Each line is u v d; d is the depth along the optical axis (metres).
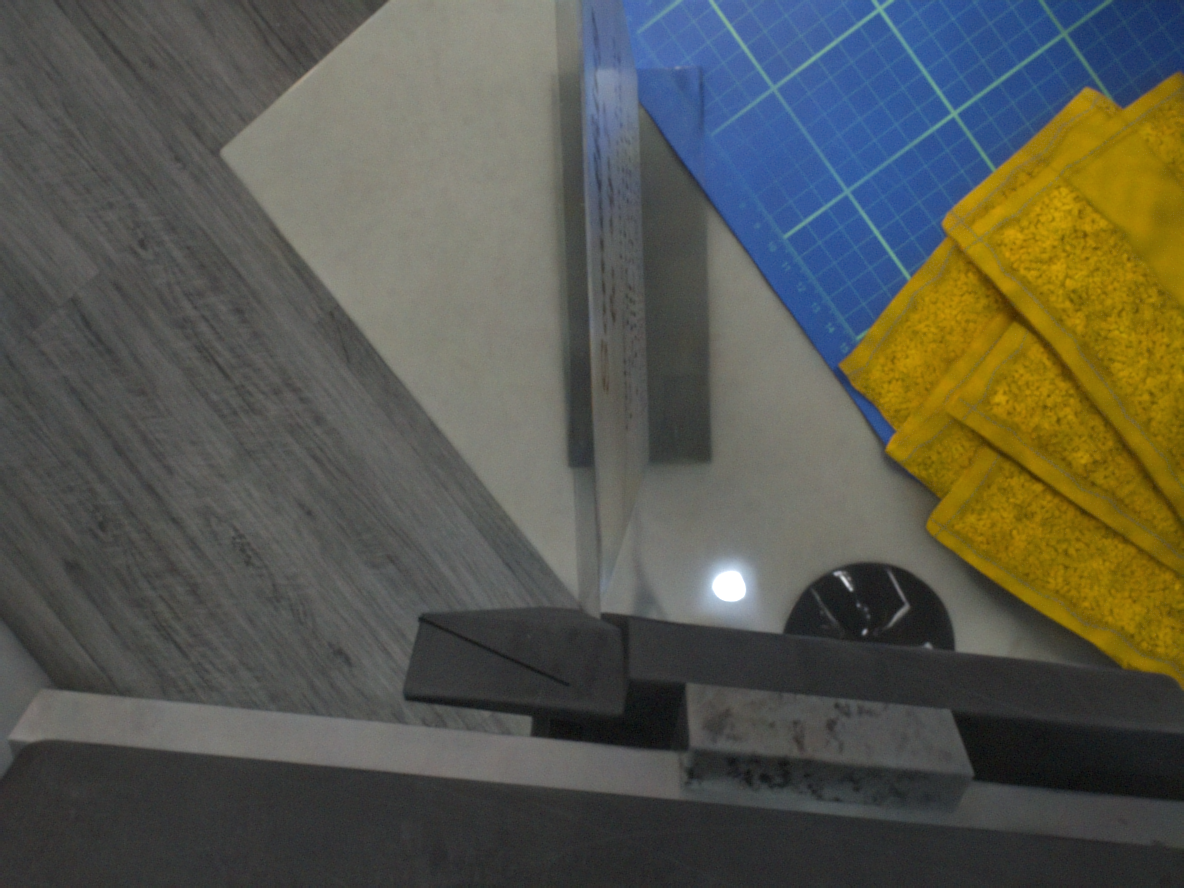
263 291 1.319
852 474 0.387
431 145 0.390
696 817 0.073
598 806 0.073
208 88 1.303
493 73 0.385
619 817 0.073
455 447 0.399
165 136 1.312
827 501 0.389
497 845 0.070
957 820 0.077
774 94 0.375
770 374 0.386
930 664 0.084
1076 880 0.073
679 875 0.069
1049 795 0.080
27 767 0.071
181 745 0.074
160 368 1.338
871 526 0.388
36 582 1.377
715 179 0.379
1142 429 0.345
